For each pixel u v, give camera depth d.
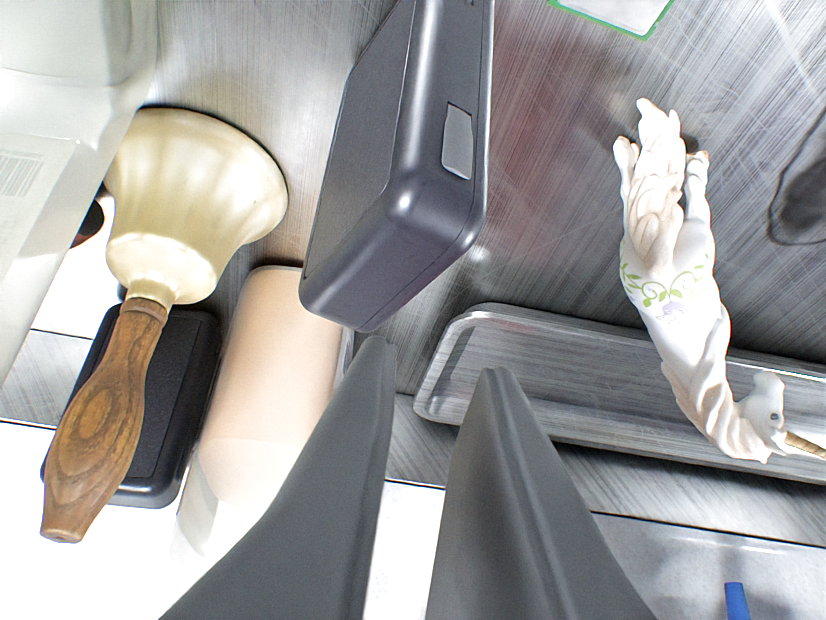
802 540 0.472
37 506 0.378
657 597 0.428
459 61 0.191
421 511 0.425
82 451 0.224
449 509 0.069
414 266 0.174
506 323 0.349
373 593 0.392
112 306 0.393
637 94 0.259
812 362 0.394
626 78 0.254
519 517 0.050
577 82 0.257
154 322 0.264
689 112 0.264
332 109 0.275
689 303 0.238
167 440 0.350
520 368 0.420
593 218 0.315
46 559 0.365
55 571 0.363
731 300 0.357
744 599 0.374
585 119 0.270
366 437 0.052
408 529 0.417
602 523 0.447
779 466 0.475
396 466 0.436
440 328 0.398
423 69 0.182
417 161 0.162
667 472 0.477
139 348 0.255
